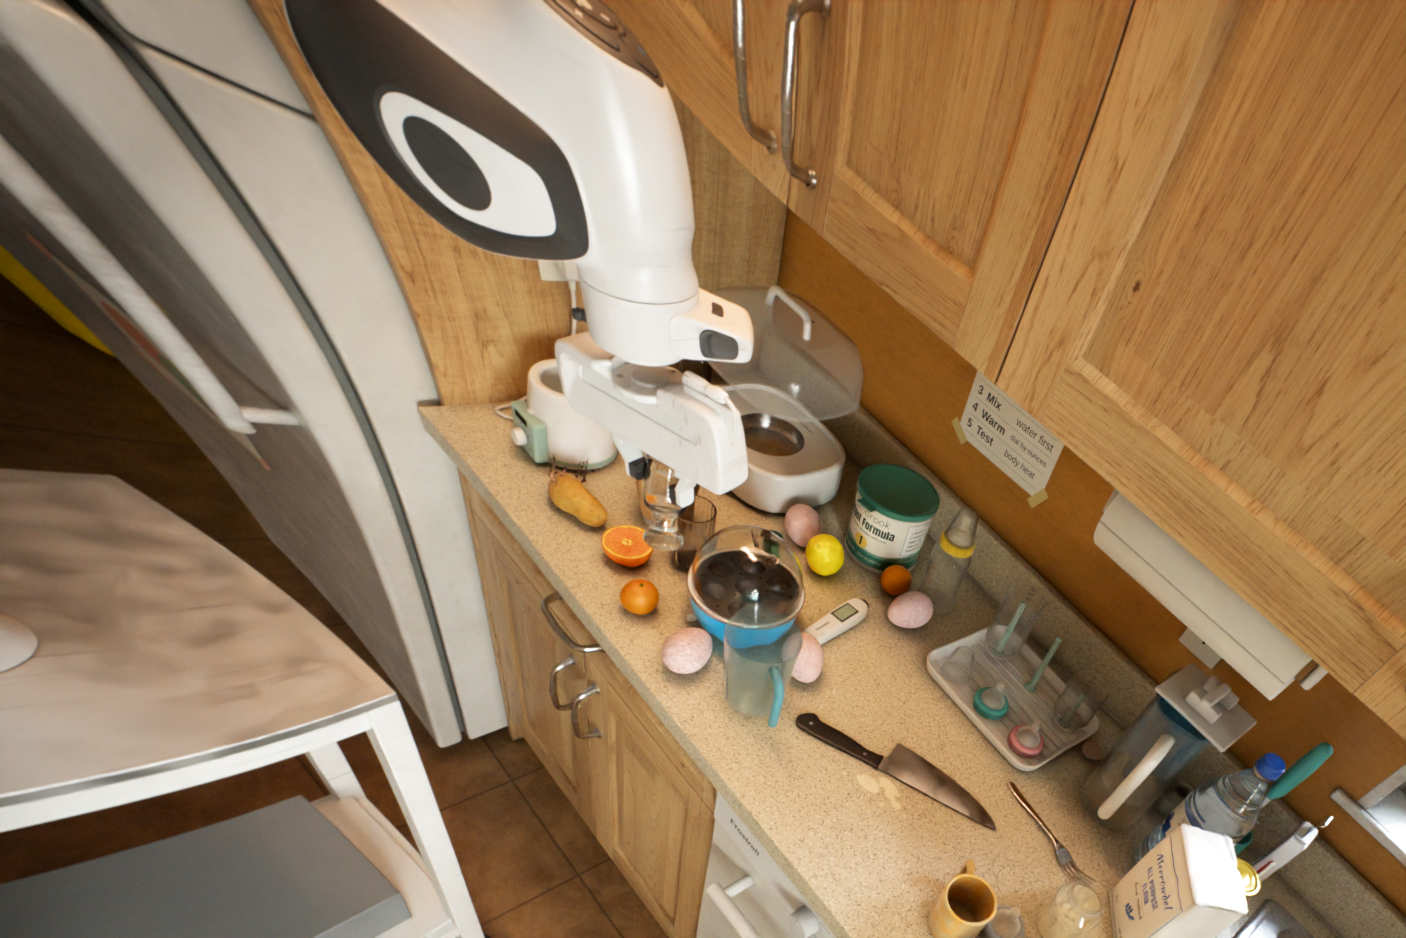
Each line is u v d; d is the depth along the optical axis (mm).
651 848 1480
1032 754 1188
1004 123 727
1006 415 1238
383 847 1471
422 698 1666
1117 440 775
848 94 828
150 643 922
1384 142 555
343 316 1126
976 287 811
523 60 516
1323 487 663
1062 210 719
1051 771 1204
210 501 2057
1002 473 1300
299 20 513
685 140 1204
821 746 1087
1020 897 1048
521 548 1298
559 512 1184
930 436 1376
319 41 512
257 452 1496
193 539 1010
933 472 1406
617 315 603
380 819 1512
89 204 1165
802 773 1050
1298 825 1171
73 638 909
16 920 1237
